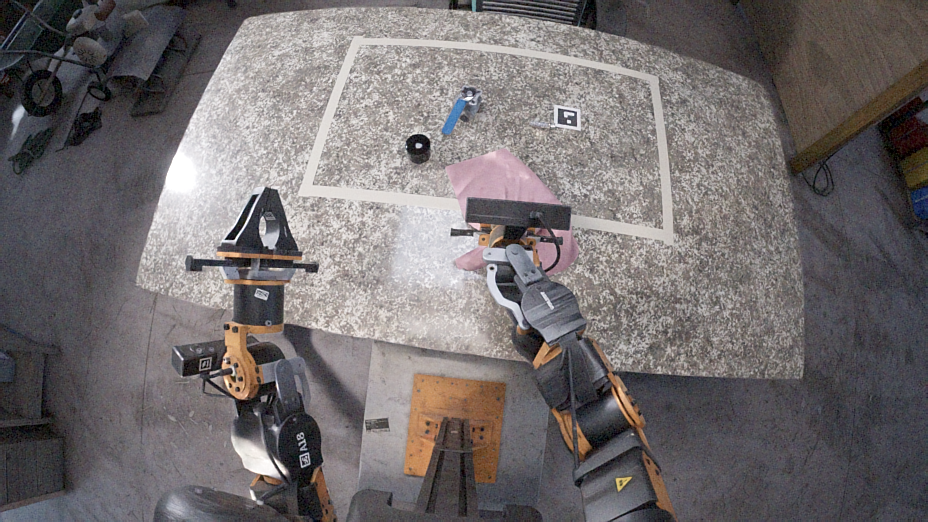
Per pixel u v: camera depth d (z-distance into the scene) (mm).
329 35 817
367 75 780
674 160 730
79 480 1161
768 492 1179
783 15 1430
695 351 635
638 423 340
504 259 447
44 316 1368
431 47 798
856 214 1503
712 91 782
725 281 667
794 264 675
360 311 657
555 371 385
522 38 806
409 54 794
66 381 1288
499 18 824
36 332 1344
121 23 1251
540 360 424
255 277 348
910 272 1415
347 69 785
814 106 1339
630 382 1324
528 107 756
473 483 392
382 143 735
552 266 429
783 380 1302
